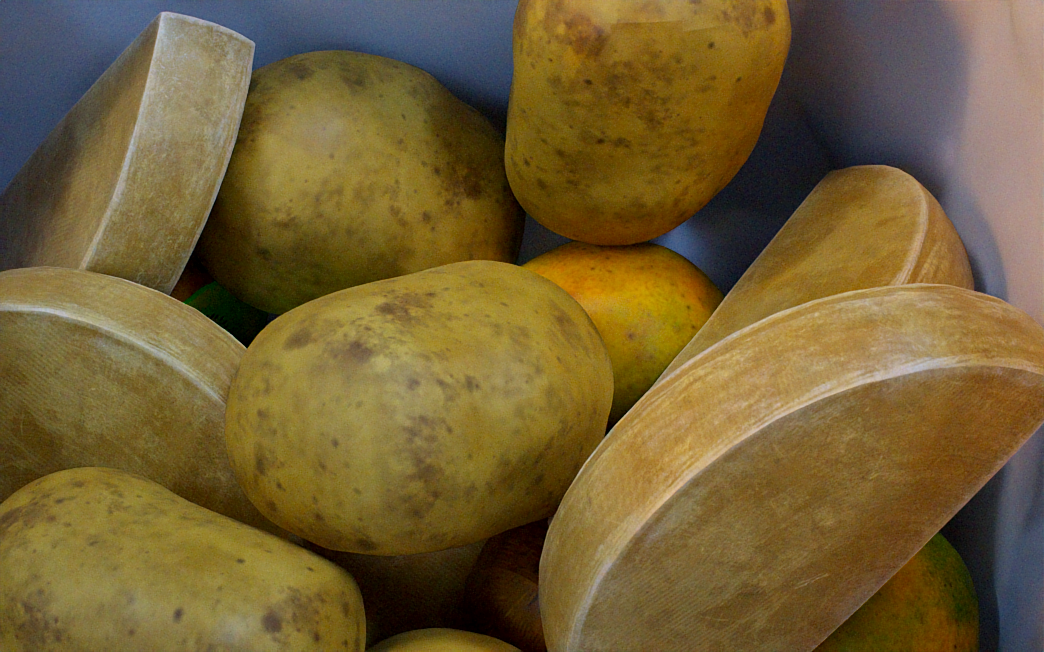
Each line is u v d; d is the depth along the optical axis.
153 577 0.378
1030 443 0.416
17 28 0.491
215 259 0.481
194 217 0.451
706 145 0.451
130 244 0.446
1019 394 0.363
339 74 0.477
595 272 0.475
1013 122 0.424
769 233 0.574
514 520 0.415
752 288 0.468
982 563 0.452
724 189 0.567
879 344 0.354
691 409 0.359
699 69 0.429
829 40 0.496
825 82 0.508
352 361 0.389
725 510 0.361
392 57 0.513
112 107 0.457
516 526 0.422
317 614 0.386
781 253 0.473
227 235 0.473
